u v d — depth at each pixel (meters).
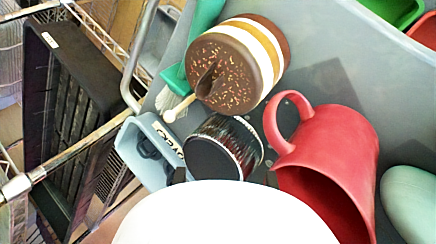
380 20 0.258
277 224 0.076
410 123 0.252
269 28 0.301
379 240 0.304
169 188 0.099
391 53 0.247
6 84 1.571
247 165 0.307
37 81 1.040
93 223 1.393
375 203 0.293
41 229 5.064
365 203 0.208
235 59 0.265
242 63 0.262
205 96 0.270
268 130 0.255
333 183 0.284
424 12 0.606
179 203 0.087
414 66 0.238
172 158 0.430
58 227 1.453
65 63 0.753
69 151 0.591
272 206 0.083
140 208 0.094
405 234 0.225
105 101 0.707
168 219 0.081
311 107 0.293
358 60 0.268
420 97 0.242
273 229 0.074
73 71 0.741
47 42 0.787
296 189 0.279
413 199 0.228
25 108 1.095
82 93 1.016
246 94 0.268
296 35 0.302
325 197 0.271
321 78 0.297
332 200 0.266
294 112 0.327
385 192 0.241
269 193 0.090
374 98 0.266
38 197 1.531
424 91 0.239
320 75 0.296
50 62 1.021
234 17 0.323
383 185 0.247
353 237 0.227
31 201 5.220
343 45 0.274
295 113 0.327
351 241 0.226
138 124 0.456
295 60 0.310
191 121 0.443
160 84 0.466
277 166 0.240
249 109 0.271
